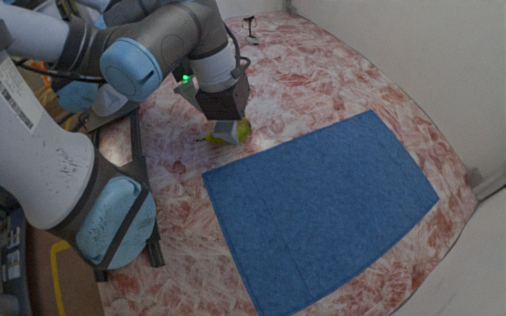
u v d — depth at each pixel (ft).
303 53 1.947
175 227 1.095
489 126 0.778
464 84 0.918
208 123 1.478
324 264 0.931
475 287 0.355
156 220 1.040
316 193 1.139
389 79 1.718
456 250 0.758
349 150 1.275
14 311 1.774
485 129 0.827
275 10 2.749
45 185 0.287
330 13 2.053
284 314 0.817
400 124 1.393
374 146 1.280
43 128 0.274
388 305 0.762
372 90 1.615
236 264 0.968
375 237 0.968
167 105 1.624
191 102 1.124
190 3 0.534
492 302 0.202
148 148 1.400
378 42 1.639
